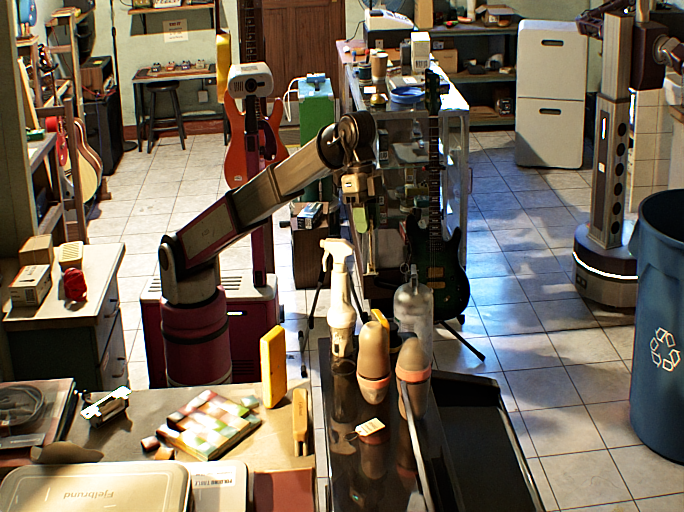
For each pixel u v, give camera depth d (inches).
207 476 61.29
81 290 104.69
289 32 281.31
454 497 61.03
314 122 207.66
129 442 68.18
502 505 70.07
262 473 64.16
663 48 153.72
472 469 74.02
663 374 124.45
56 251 119.10
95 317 101.73
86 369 106.60
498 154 260.00
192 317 102.61
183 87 284.44
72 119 188.49
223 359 106.81
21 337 104.55
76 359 106.06
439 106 149.04
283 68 285.27
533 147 246.06
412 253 153.88
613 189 166.07
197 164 261.86
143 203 234.31
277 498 61.59
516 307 173.90
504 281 184.42
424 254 153.74
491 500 70.49
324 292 183.05
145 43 278.65
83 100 249.10
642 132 209.27
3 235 116.90
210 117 288.46
